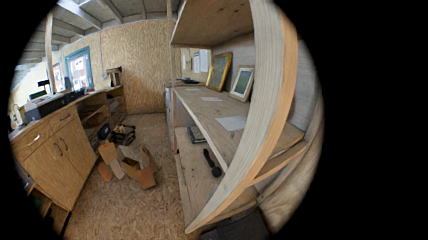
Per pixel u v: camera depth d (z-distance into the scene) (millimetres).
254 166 84
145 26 1811
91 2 787
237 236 200
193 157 664
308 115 132
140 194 847
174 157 1239
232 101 443
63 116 687
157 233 499
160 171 1124
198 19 303
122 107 2632
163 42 2024
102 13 1236
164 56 2178
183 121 1182
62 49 1688
